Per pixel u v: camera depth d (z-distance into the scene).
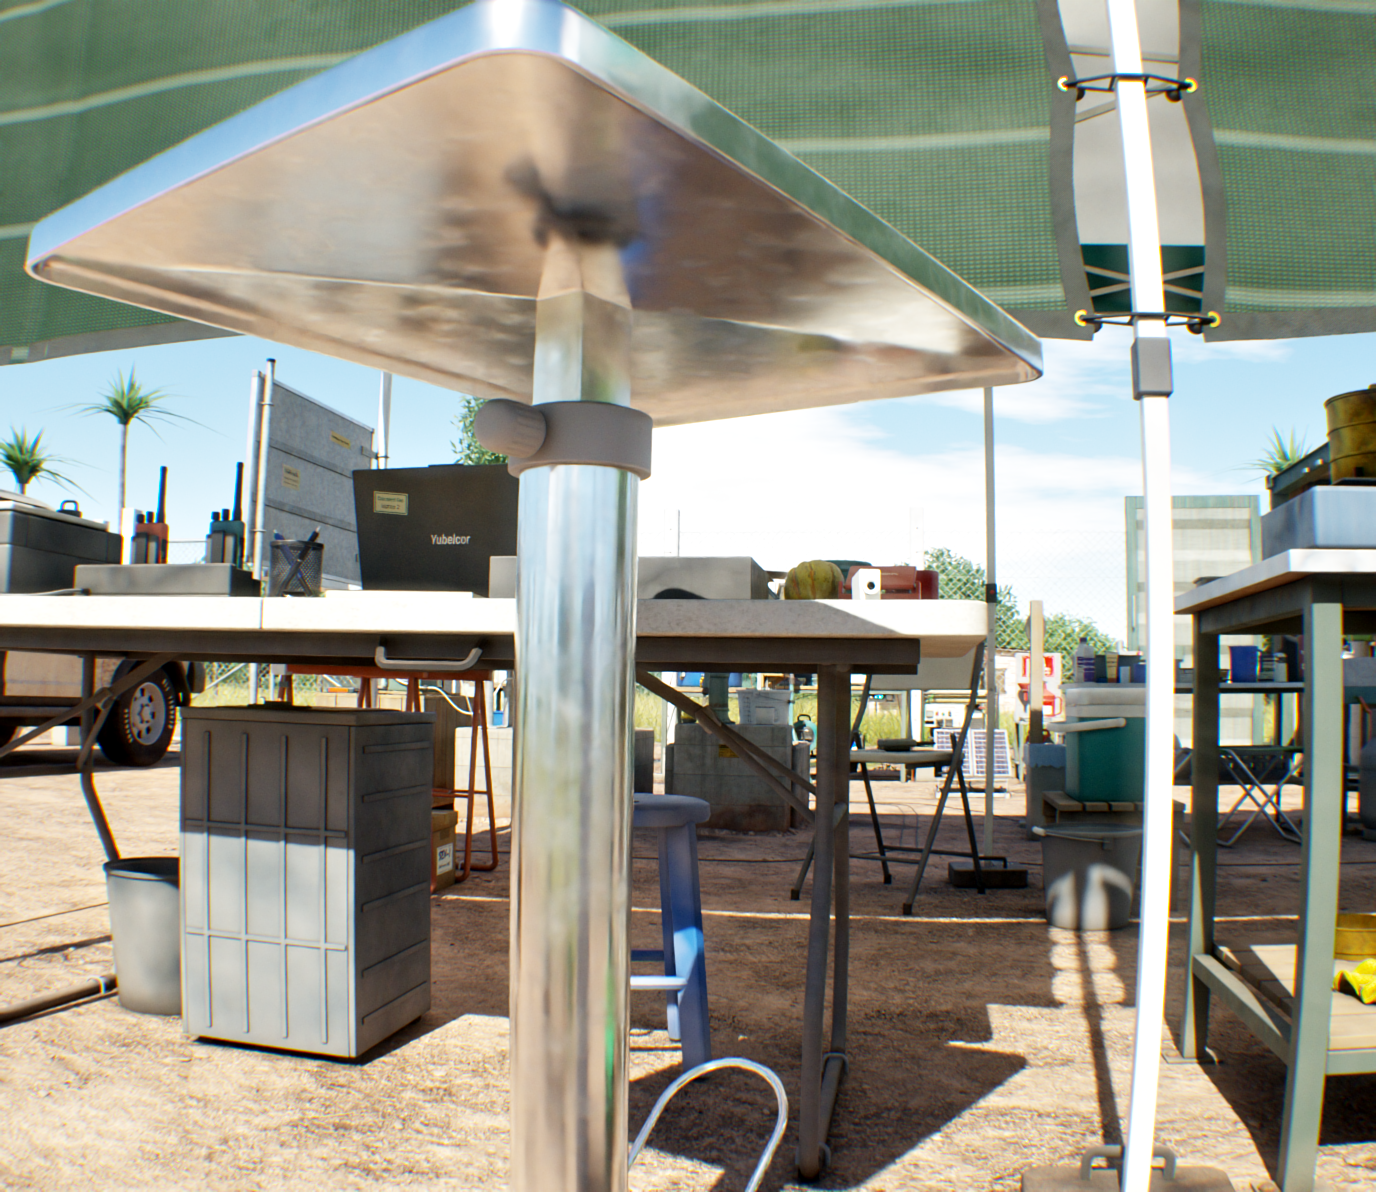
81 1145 1.449
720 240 0.809
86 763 2.262
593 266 0.864
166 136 1.613
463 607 1.542
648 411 1.317
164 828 5.020
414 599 1.556
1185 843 5.101
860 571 1.563
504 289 0.915
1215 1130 1.604
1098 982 2.594
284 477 3.949
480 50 0.534
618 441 0.896
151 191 0.691
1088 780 3.607
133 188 0.706
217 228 0.775
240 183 0.703
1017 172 1.375
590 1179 0.854
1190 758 4.985
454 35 0.544
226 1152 1.494
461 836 5.306
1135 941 3.036
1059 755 5.359
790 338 1.034
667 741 10.408
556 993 0.863
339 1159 1.504
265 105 0.629
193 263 0.841
